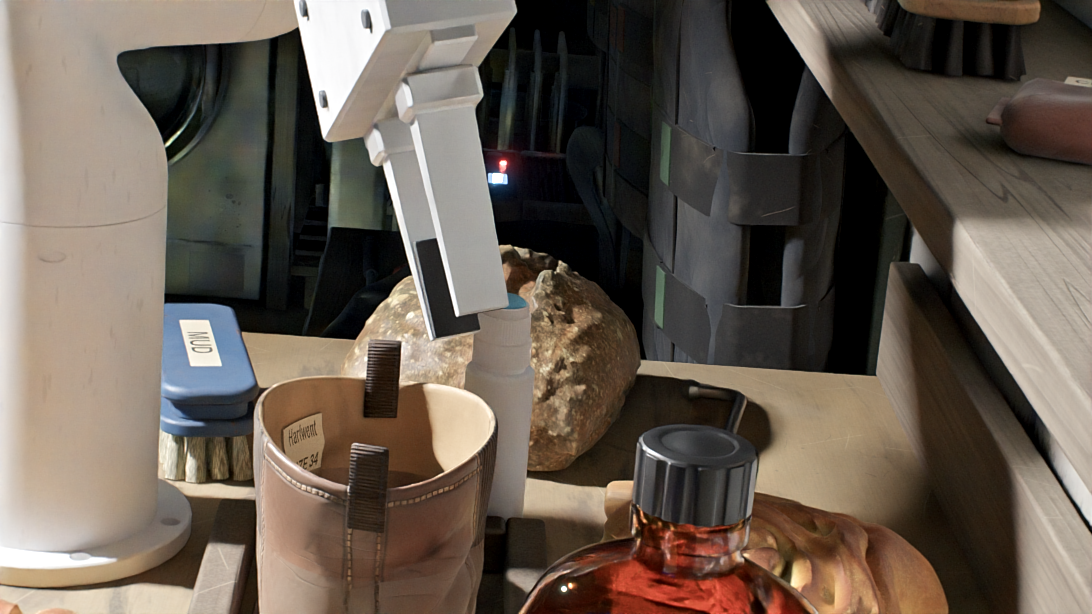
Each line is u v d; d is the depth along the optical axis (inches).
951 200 26.46
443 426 32.86
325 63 29.53
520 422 40.83
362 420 33.24
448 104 27.32
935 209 26.64
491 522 40.24
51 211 36.89
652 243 58.33
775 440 47.90
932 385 46.43
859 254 56.63
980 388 43.59
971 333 47.17
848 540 38.18
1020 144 28.72
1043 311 22.45
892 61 34.48
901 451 47.89
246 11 38.09
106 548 38.95
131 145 37.29
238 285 162.22
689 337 54.71
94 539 38.91
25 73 36.07
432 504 29.47
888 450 47.88
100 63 36.55
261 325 159.21
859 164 57.50
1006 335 22.90
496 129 169.62
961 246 25.17
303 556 29.84
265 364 49.82
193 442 42.99
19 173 36.68
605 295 47.92
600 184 125.44
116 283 37.77
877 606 36.81
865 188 56.44
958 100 32.06
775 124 62.08
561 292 45.73
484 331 40.45
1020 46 33.56
